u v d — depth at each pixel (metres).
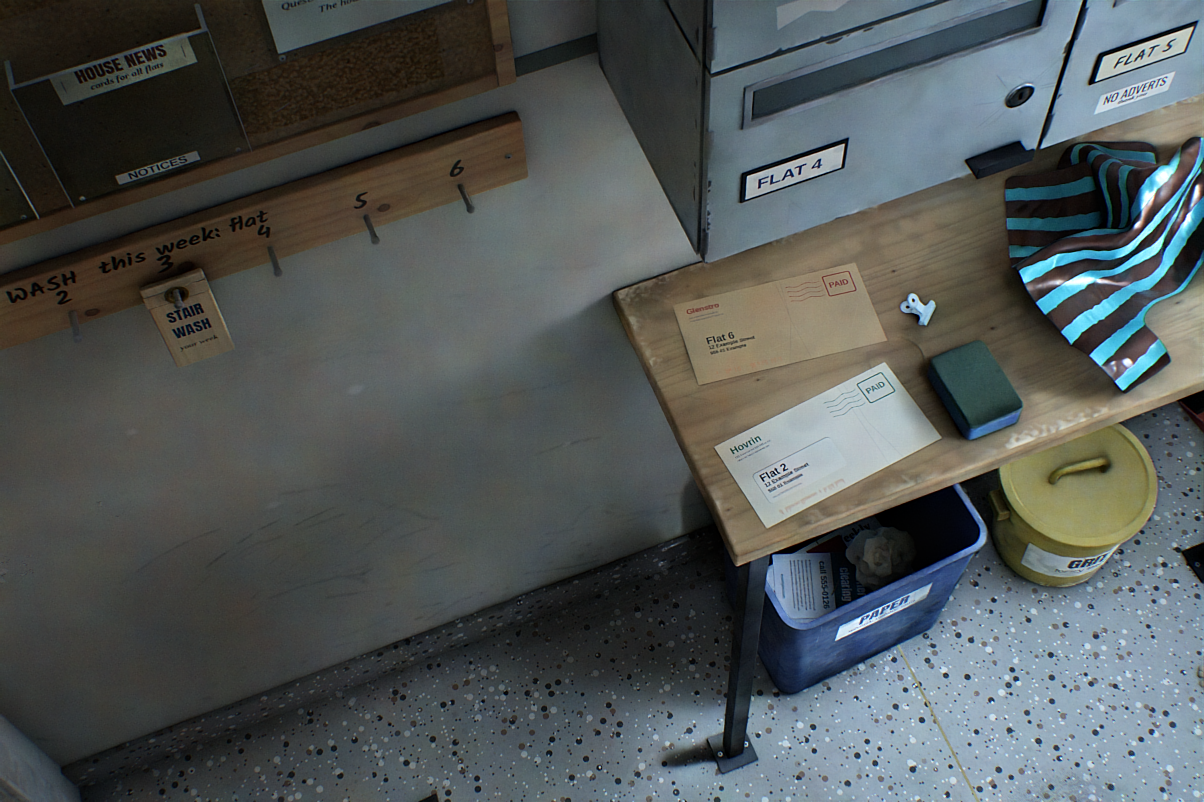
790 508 1.584
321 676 2.273
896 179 1.301
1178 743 2.242
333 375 1.676
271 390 1.655
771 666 2.273
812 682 2.291
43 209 1.299
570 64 1.413
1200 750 2.235
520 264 1.637
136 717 2.180
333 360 1.653
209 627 2.042
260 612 2.061
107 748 2.227
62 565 1.784
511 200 1.543
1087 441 2.286
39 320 1.401
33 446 1.580
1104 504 2.230
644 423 2.029
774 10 1.068
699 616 2.381
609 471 2.104
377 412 1.768
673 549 2.369
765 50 1.100
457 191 1.472
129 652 2.016
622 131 1.519
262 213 1.394
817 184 1.263
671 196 1.321
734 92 1.125
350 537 1.985
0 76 1.170
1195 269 1.711
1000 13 1.170
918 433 1.624
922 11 1.130
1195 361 1.657
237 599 2.007
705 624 2.373
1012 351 1.674
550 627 2.382
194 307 1.437
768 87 1.139
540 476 2.041
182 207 1.376
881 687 2.307
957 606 2.370
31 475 1.620
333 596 2.102
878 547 2.220
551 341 1.782
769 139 1.188
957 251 1.748
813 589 2.271
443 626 2.305
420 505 1.984
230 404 1.648
